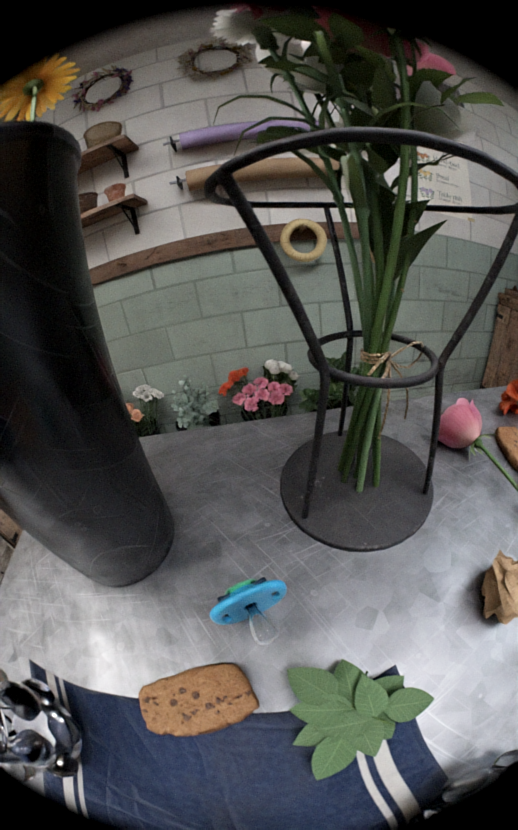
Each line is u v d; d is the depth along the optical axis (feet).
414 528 0.625
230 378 4.392
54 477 0.364
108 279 3.674
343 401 0.850
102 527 0.470
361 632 0.461
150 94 1.685
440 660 0.350
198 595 0.589
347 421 1.066
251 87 1.809
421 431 0.950
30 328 0.269
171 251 3.483
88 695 0.340
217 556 0.678
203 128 2.124
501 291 3.873
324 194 3.104
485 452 0.714
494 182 2.387
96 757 0.193
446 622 0.417
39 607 0.528
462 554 0.541
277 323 4.408
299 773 0.206
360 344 4.693
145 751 0.243
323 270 3.884
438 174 2.603
